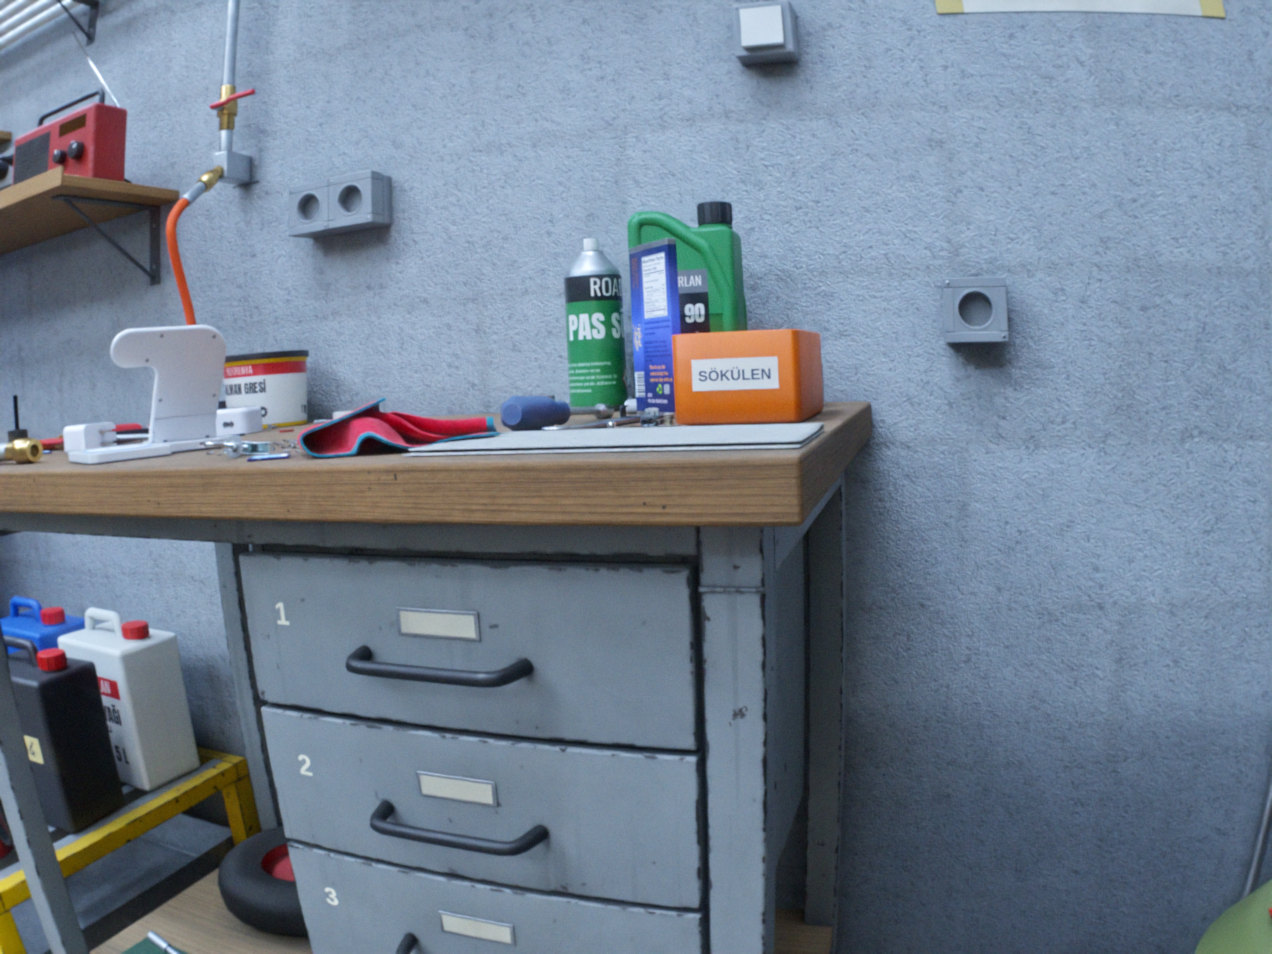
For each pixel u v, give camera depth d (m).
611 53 1.136
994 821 1.096
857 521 1.113
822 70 1.061
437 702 0.646
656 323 0.911
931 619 1.098
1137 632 1.020
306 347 1.319
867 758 1.139
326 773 0.687
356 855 0.699
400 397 1.279
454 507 0.583
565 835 0.629
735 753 0.588
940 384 1.065
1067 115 0.978
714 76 1.101
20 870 0.972
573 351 1.092
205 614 1.442
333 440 0.673
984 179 1.020
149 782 1.274
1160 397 0.985
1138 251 0.973
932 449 1.077
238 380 1.179
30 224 1.328
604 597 0.598
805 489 0.530
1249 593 0.969
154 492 0.664
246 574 0.687
